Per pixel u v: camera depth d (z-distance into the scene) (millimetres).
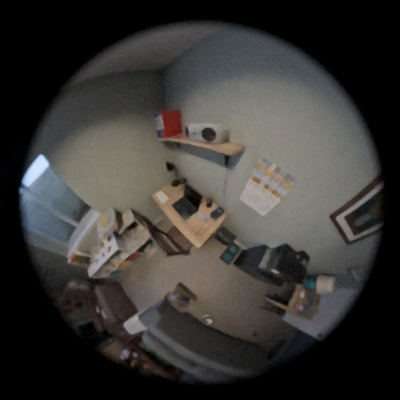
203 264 1253
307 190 257
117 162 554
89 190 376
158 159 972
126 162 646
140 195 1053
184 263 1253
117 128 339
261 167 445
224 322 484
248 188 631
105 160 423
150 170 977
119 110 227
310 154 156
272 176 420
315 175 179
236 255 1328
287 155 271
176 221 960
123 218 820
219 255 1348
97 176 415
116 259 723
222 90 212
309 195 255
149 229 711
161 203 1109
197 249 1419
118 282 699
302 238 386
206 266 1231
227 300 802
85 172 274
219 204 1098
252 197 652
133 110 326
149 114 476
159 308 435
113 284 554
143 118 466
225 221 1265
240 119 321
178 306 621
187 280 1063
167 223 1710
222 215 1013
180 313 530
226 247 1433
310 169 193
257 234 880
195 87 248
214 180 879
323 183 148
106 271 587
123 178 713
